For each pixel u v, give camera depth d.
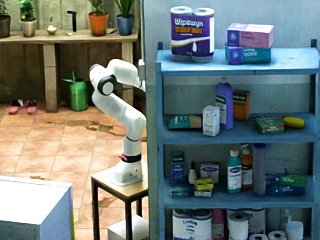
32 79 8.804
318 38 5.076
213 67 4.821
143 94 8.814
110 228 6.003
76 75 8.779
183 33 4.878
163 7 5.052
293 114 5.158
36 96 8.853
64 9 8.595
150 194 5.378
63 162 7.598
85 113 8.546
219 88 4.949
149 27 5.087
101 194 7.061
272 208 5.380
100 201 6.958
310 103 5.168
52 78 8.481
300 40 5.082
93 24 8.368
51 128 8.248
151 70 5.159
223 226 5.303
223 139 4.899
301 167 5.300
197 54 4.885
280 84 5.159
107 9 8.583
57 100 8.598
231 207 5.012
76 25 8.636
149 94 5.200
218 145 5.277
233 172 5.061
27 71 8.782
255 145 4.996
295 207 5.374
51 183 5.082
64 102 8.811
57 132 8.163
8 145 7.938
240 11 5.045
